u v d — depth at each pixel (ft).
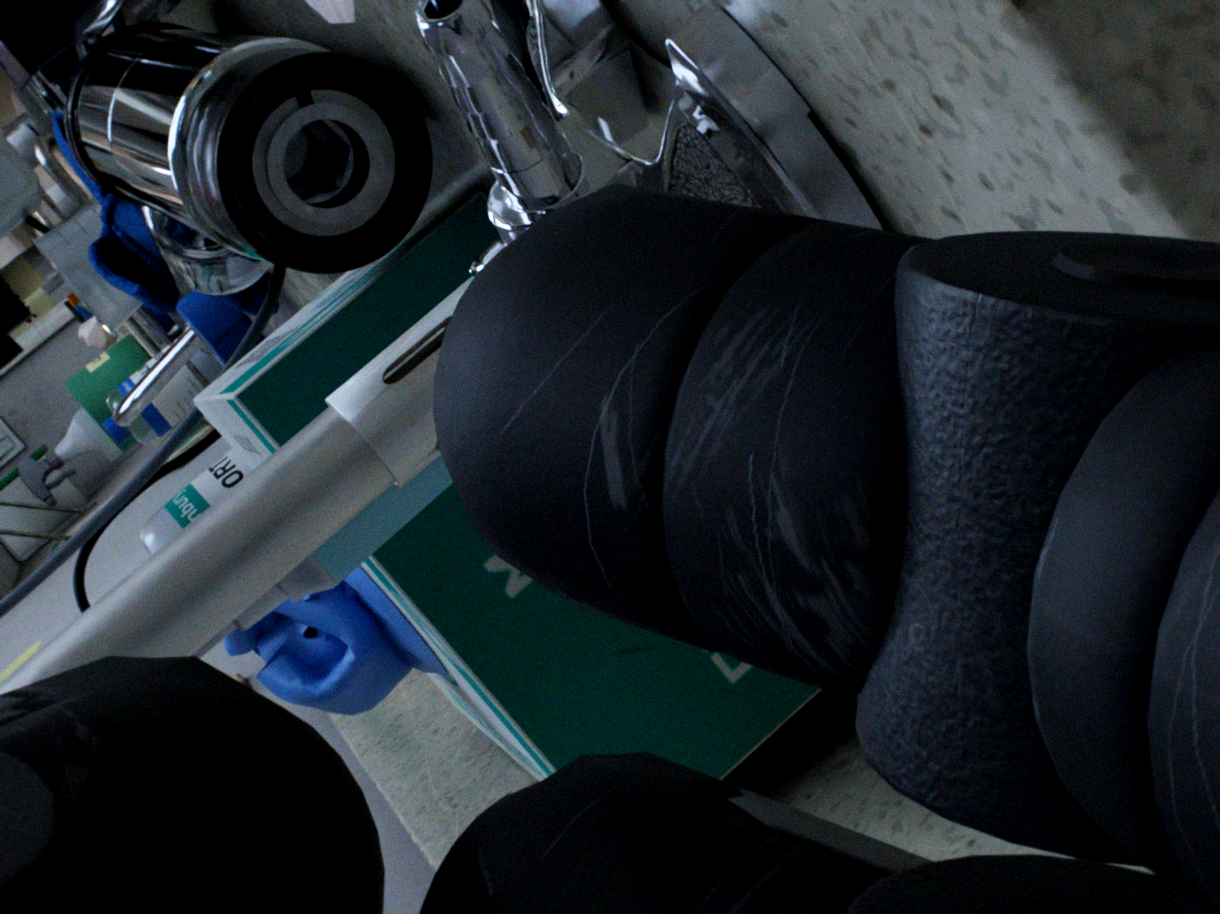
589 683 1.471
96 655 0.897
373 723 2.577
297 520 0.913
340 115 1.380
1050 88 0.665
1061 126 0.677
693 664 1.486
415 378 0.924
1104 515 0.252
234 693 0.388
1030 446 0.270
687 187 0.900
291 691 1.758
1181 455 0.247
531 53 0.997
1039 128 0.691
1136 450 0.253
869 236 0.315
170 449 2.331
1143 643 0.246
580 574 0.331
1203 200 0.668
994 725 0.280
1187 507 0.245
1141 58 0.662
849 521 0.291
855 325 0.298
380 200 1.404
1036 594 0.262
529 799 0.371
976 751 0.282
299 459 0.917
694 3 0.867
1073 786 0.267
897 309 0.295
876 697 0.300
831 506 0.292
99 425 10.468
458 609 1.451
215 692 0.385
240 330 3.880
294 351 1.425
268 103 1.372
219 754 0.368
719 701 1.491
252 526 0.910
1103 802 0.260
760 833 0.356
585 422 0.318
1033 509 0.271
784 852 0.348
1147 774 0.251
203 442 4.079
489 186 1.428
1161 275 0.281
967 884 0.338
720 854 0.349
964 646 0.281
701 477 0.305
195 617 0.906
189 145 1.433
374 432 0.916
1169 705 0.241
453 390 0.337
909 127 0.777
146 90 1.584
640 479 0.313
